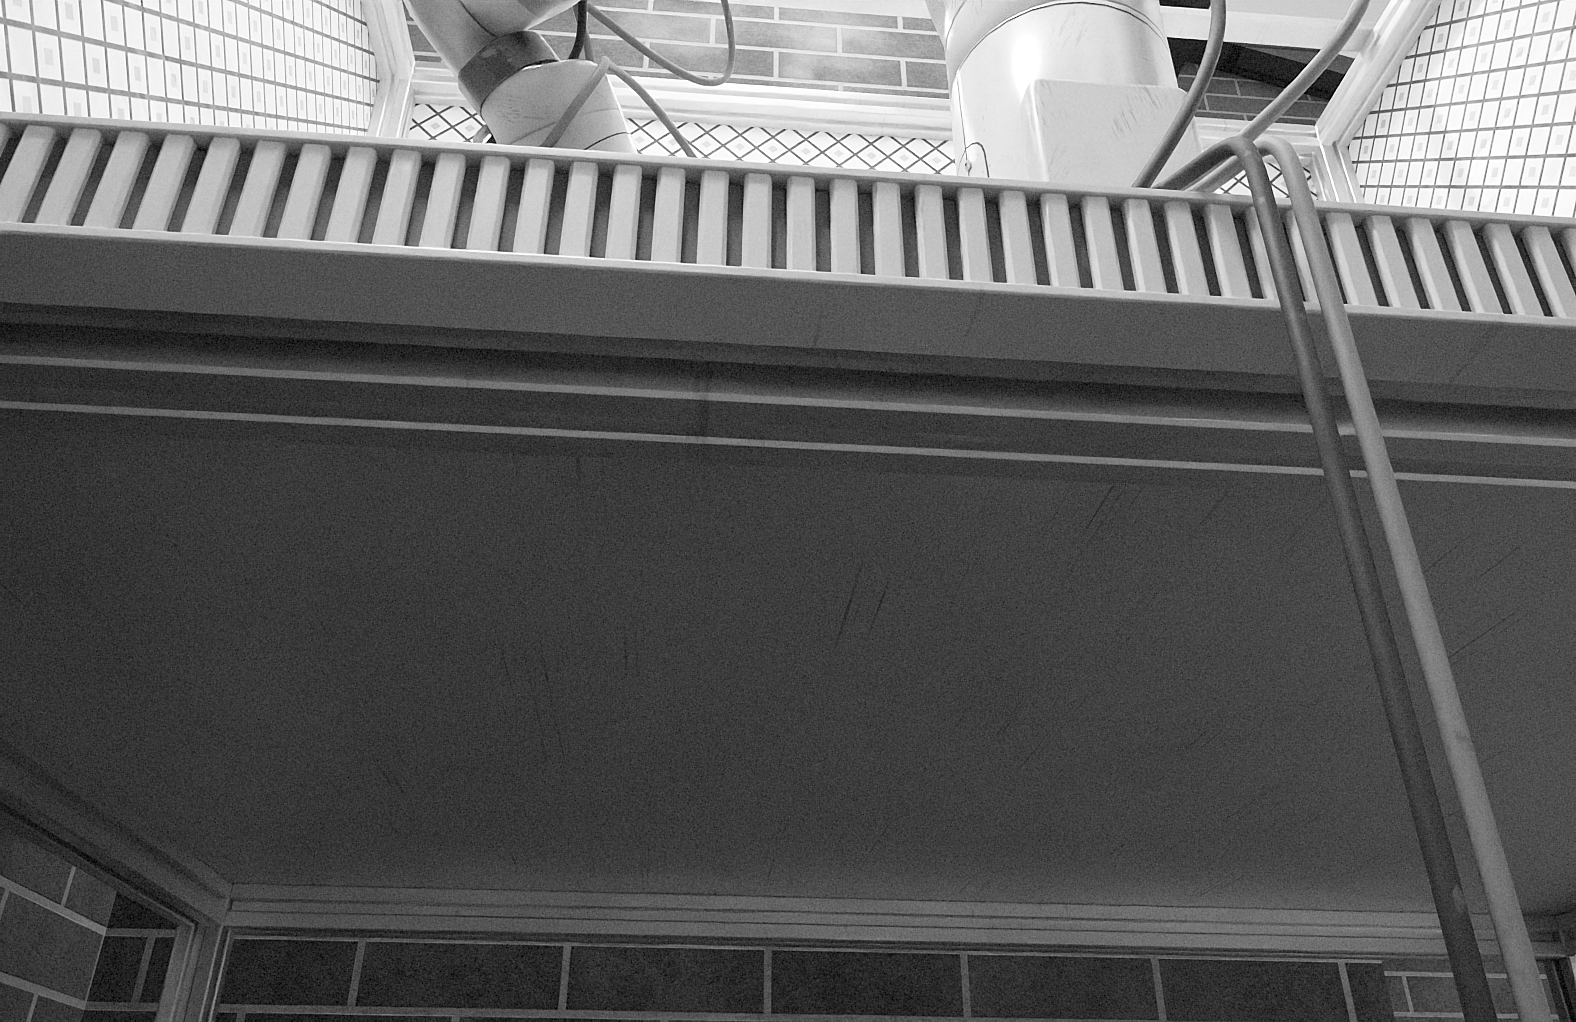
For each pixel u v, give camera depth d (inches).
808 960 53.39
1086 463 15.15
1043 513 19.28
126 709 27.40
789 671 25.13
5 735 27.75
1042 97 17.13
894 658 24.48
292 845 37.85
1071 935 43.68
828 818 34.73
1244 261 13.74
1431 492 15.69
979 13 19.27
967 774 31.07
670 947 53.21
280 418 14.50
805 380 14.21
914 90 82.08
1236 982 54.36
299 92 50.88
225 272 12.85
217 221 12.80
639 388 13.96
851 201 13.56
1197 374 15.06
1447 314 13.38
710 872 40.55
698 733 28.50
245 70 44.92
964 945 43.60
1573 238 14.20
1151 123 17.04
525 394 13.96
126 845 34.11
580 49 27.75
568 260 12.75
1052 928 44.08
